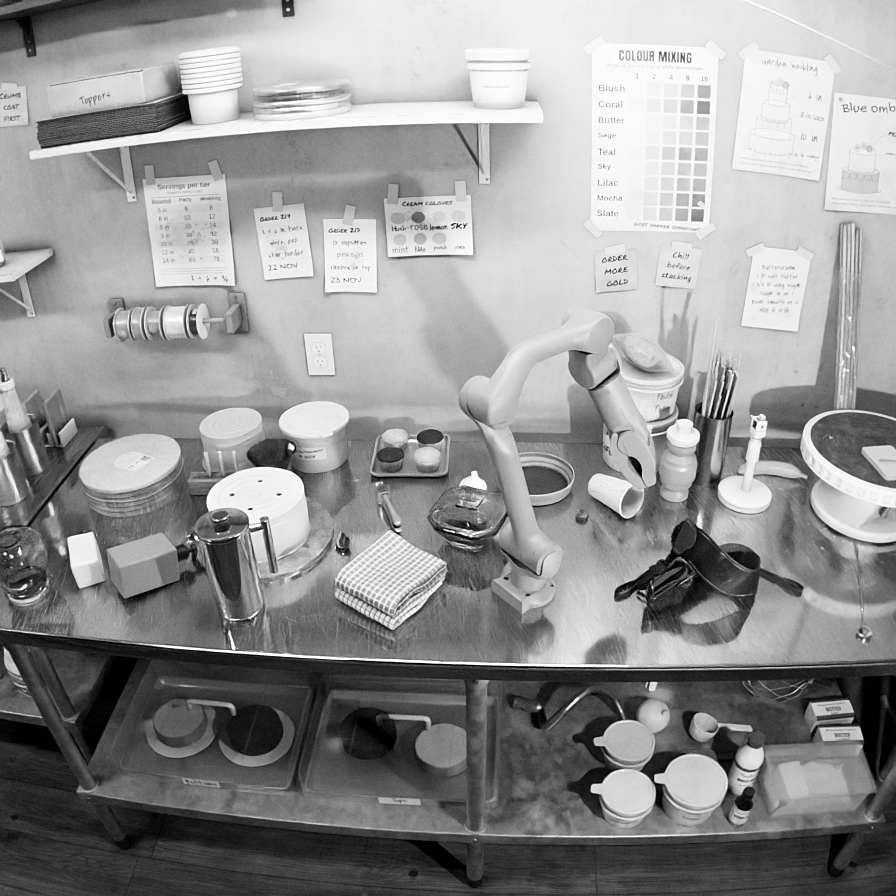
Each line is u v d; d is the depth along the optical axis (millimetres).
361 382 2009
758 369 1888
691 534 1430
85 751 2075
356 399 2037
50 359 2039
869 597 1413
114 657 2246
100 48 1567
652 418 1729
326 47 1554
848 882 1770
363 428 2084
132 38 1554
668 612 1420
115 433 2158
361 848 1989
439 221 1758
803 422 1956
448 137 1650
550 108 1594
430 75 1575
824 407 1926
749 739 1665
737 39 1461
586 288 1819
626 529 1640
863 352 1828
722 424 1668
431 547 1613
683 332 1855
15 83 1614
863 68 1450
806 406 1930
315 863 1948
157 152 1706
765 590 1454
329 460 1853
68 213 1800
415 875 1915
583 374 1300
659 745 1890
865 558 1514
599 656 1337
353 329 1929
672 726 1939
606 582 1501
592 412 2000
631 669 1312
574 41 1507
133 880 1880
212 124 1494
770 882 1809
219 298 1907
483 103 1456
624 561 1551
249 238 1815
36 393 2007
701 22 1451
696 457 1736
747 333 1838
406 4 1491
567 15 1477
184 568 1575
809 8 1398
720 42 1470
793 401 1926
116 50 1570
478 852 1764
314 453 1828
